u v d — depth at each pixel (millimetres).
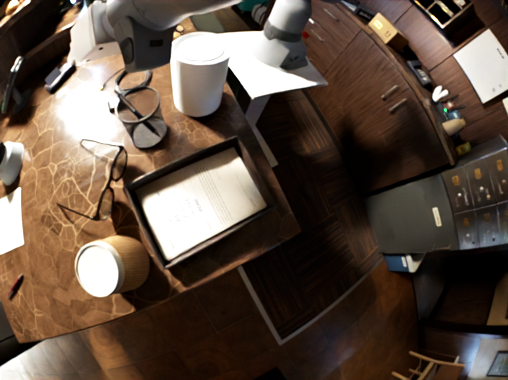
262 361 997
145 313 883
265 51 491
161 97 368
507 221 365
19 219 202
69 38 264
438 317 1443
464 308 1171
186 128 370
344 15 781
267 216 379
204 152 350
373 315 1317
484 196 511
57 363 486
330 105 1321
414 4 507
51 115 269
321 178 1424
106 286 181
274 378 894
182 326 929
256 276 1127
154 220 311
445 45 531
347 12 743
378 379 1189
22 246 195
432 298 1670
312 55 1209
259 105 787
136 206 297
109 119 322
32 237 214
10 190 197
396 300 1434
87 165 291
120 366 713
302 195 1340
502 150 338
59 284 221
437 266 1805
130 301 269
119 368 705
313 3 888
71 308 219
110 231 286
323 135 1535
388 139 1011
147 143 320
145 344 826
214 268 329
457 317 1163
